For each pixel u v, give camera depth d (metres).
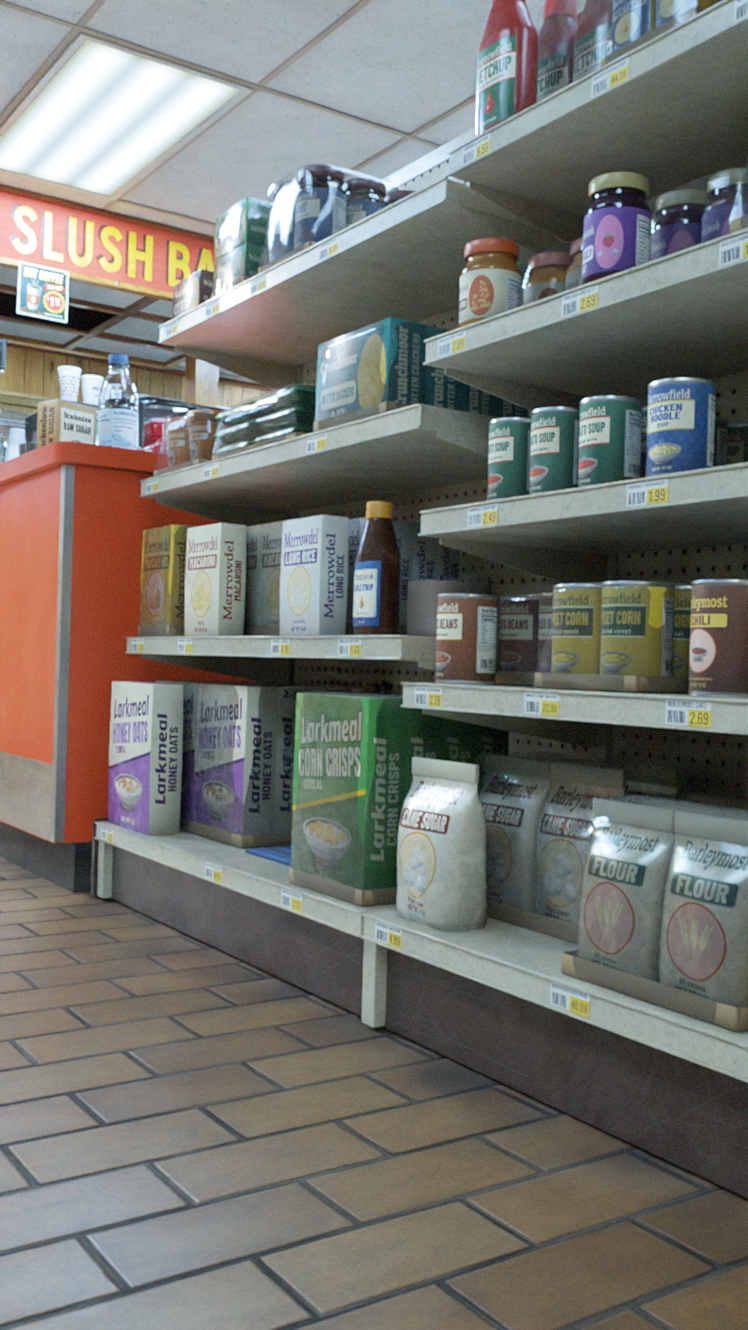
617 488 1.260
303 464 1.869
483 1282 0.906
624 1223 1.009
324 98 4.025
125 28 3.610
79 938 1.967
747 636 1.140
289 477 2.005
